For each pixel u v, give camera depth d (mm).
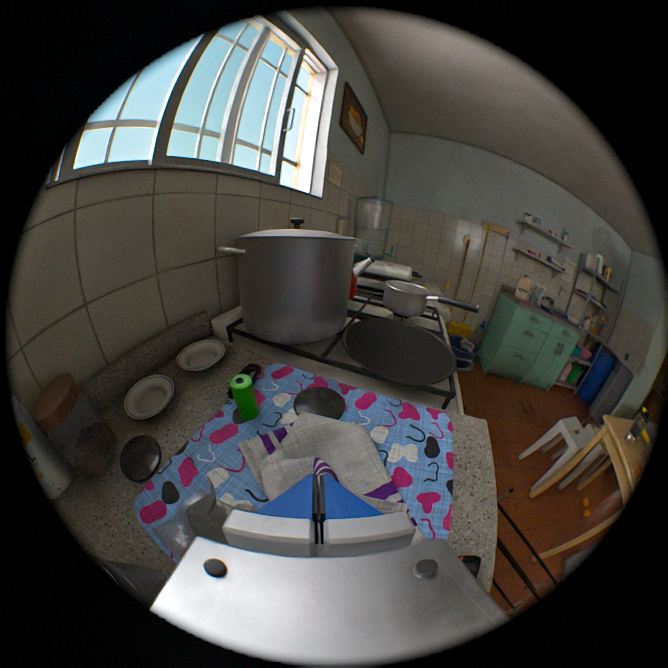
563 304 1430
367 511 56
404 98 756
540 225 1235
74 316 116
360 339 424
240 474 173
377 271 780
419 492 171
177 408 230
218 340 402
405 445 230
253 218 447
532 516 486
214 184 295
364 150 942
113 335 196
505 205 1344
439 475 188
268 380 316
